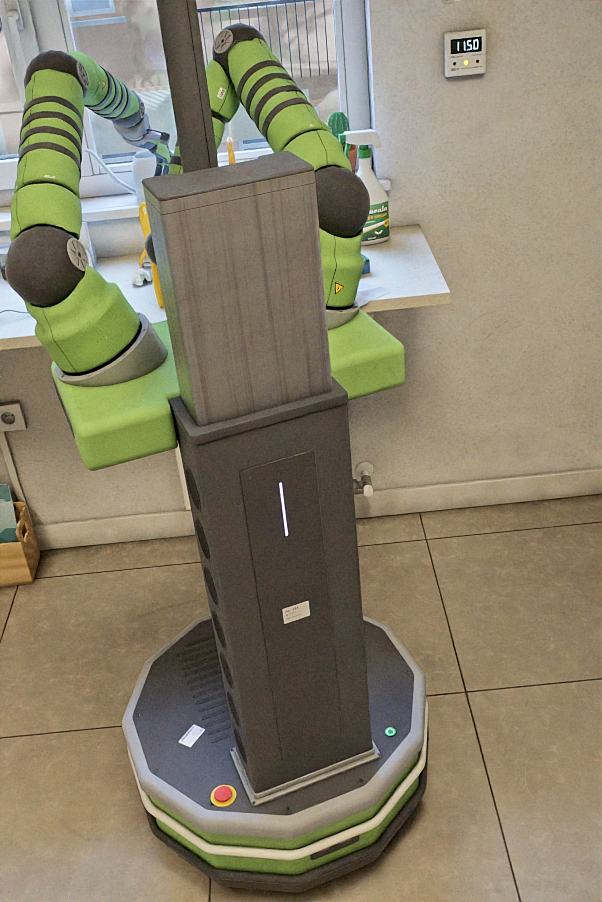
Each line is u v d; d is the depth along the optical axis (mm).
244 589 1491
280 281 1277
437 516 2860
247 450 1368
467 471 2828
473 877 1859
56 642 2542
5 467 2748
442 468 2818
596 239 2459
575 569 2599
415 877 1870
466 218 2414
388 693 1935
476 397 2694
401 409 2704
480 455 2800
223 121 1749
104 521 2849
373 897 1843
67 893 1910
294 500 1441
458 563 2666
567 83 2249
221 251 1226
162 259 1251
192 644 2108
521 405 2715
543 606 2487
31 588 2747
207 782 1789
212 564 1463
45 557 2866
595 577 2564
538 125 2298
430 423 2733
